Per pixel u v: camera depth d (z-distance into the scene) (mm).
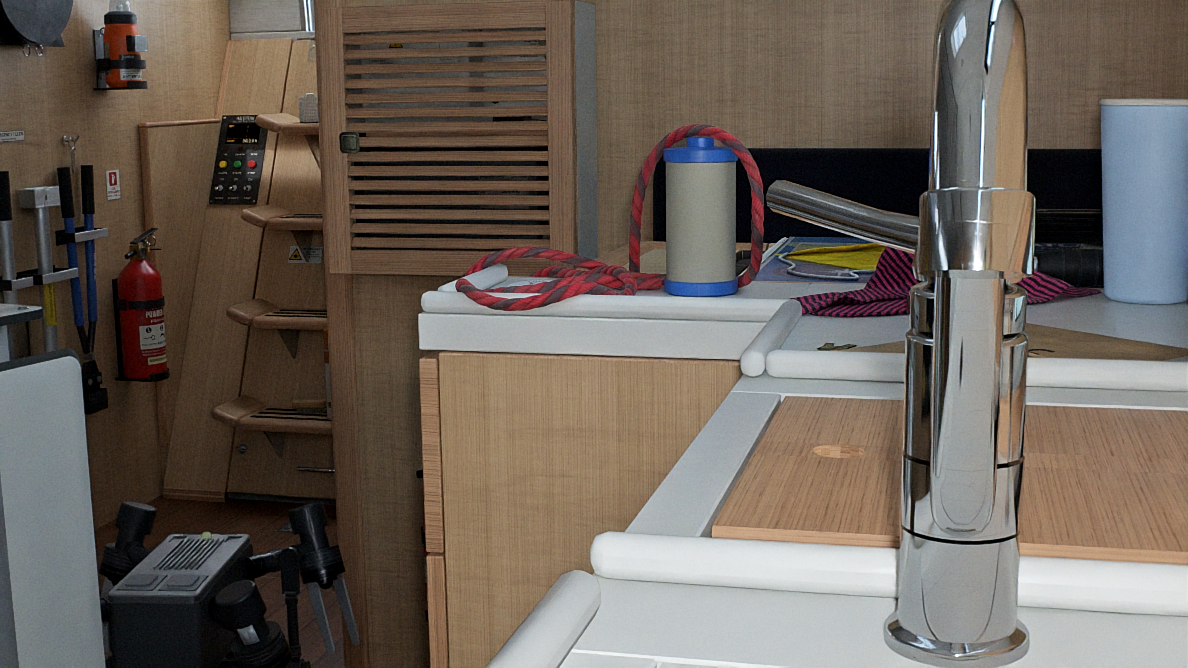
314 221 3834
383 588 2612
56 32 3328
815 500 650
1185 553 569
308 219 3843
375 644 2636
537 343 1176
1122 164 1181
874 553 520
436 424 1204
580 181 2277
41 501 1364
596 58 2351
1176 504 633
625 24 2330
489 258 1362
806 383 900
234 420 3748
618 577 543
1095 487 662
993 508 426
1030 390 870
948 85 284
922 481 460
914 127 2247
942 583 460
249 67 4187
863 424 792
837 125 2276
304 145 4080
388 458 2565
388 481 2573
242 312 3818
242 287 4014
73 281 3486
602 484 1175
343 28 2290
